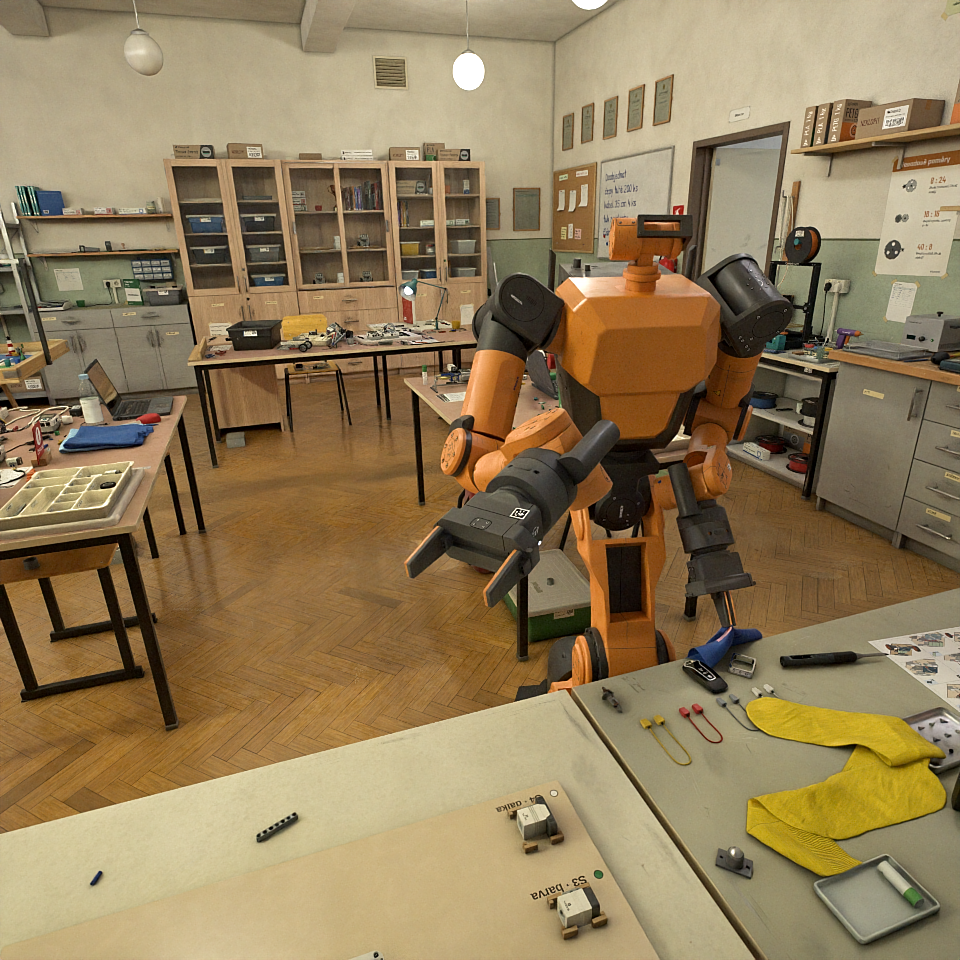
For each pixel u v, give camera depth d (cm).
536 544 65.0
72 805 174.9
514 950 67.4
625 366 107.4
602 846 79.8
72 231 600.2
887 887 73.6
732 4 439.3
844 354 303.7
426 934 69.1
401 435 487.8
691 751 93.9
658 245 103.5
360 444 469.3
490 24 616.8
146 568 299.9
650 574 125.7
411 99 654.1
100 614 263.9
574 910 68.8
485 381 105.2
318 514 353.4
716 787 87.8
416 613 259.2
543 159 717.2
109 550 216.7
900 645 116.1
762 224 529.7
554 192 725.4
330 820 84.3
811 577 278.3
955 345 298.7
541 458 73.0
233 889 74.4
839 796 84.9
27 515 168.0
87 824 84.6
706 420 133.7
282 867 76.9
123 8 549.9
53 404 602.6
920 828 81.1
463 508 69.7
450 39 647.0
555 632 240.2
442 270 669.1
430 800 86.9
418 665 228.0
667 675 109.9
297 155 638.3
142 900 74.7
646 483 129.1
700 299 106.0
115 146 588.8
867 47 351.9
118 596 276.9
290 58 609.0
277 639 244.7
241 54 595.7
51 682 223.9
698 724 99.0
